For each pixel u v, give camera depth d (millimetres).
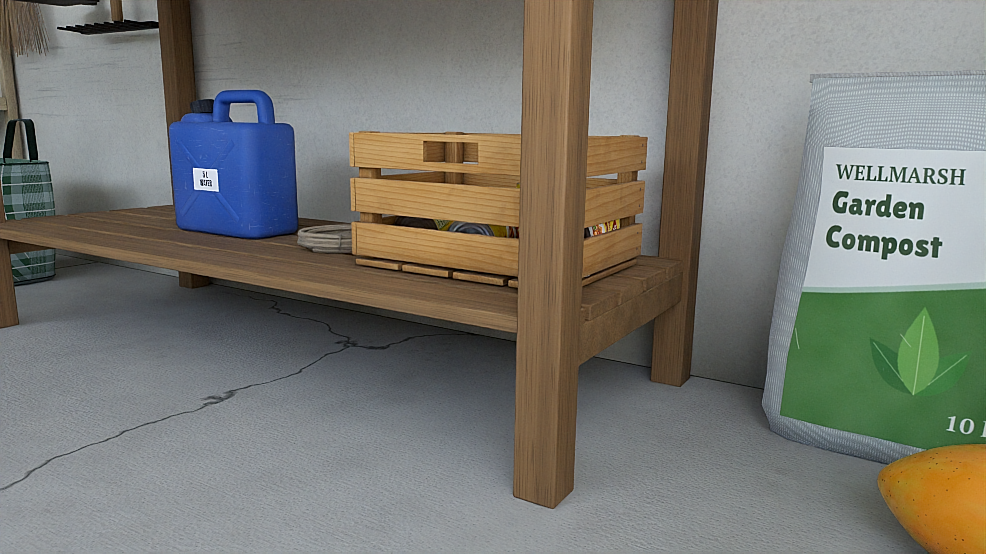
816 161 950
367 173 1048
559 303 771
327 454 952
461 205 960
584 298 900
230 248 1218
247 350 1382
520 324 801
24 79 2272
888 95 919
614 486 879
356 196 1055
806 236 964
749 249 1192
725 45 1157
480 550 742
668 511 823
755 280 1196
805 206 967
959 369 868
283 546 743
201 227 1364
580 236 792
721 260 1219
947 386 877
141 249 1195
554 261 765
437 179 1226
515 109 1376
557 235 758
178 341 1431
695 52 1111
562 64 722
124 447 963
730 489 876
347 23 1554
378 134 1014
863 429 941
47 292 1821
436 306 866
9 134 2017
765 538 772
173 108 1794
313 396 1154
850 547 757
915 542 768
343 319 1612
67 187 2249
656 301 1080
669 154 1159
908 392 902
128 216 1606
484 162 930
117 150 2076
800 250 975
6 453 940
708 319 1249
